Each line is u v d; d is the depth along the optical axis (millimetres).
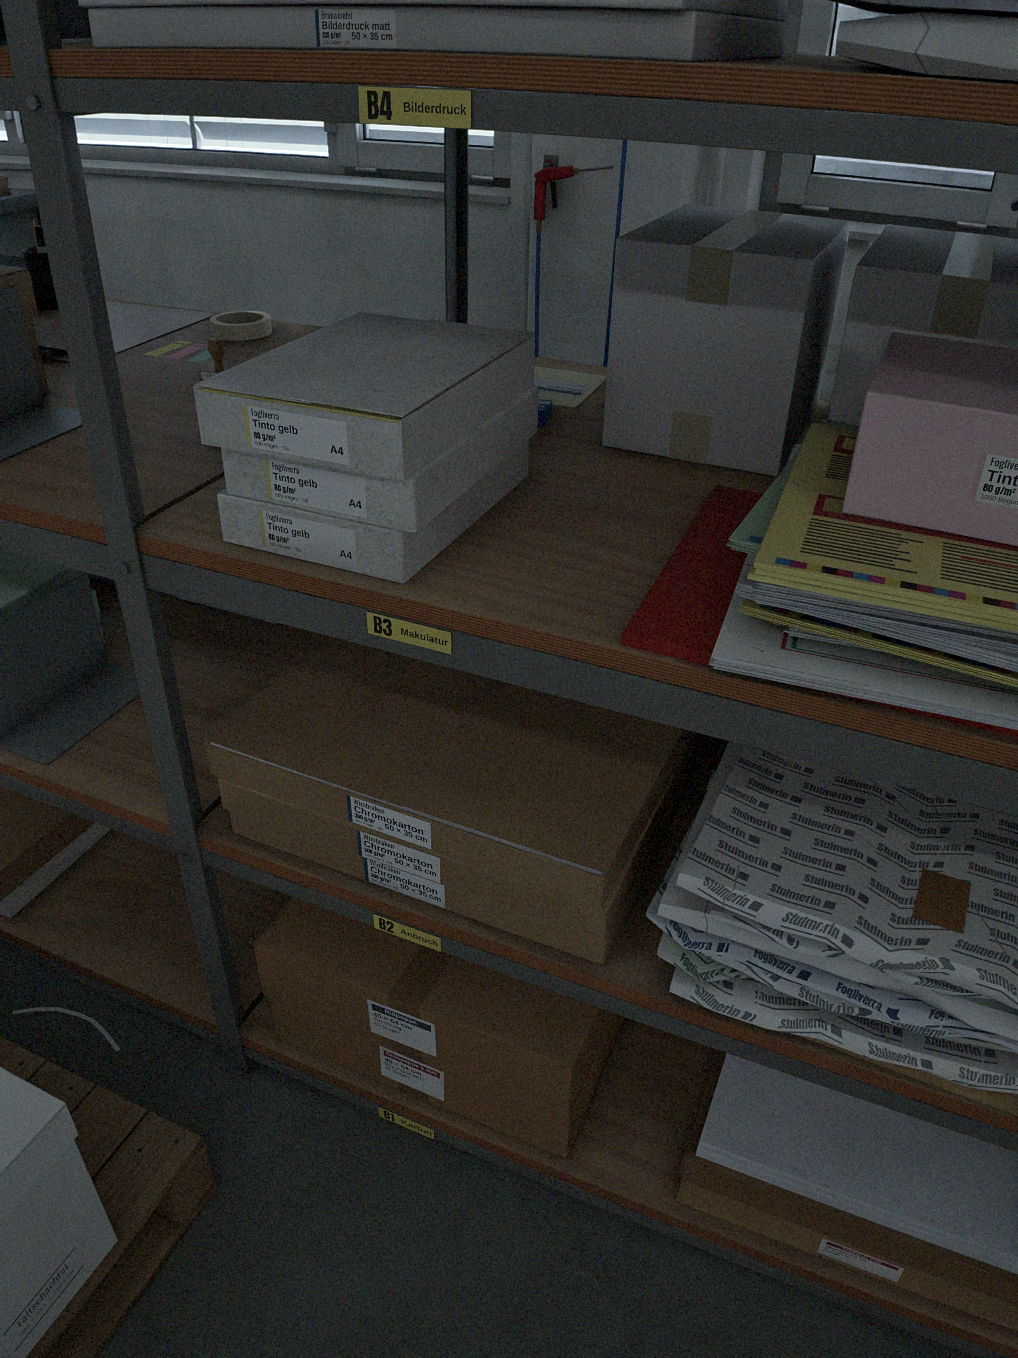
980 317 1024
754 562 785
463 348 1030
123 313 1775
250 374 951
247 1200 1373
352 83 706
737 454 1203
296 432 904
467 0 660
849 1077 1016
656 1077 1453
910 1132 1230
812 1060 1024
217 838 1262
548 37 662
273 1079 1535
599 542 1037
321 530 958
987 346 918
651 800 1156
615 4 626
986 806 793
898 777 813
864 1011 984
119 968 1594
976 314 1024
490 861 1084
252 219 3059
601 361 2683
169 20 755
